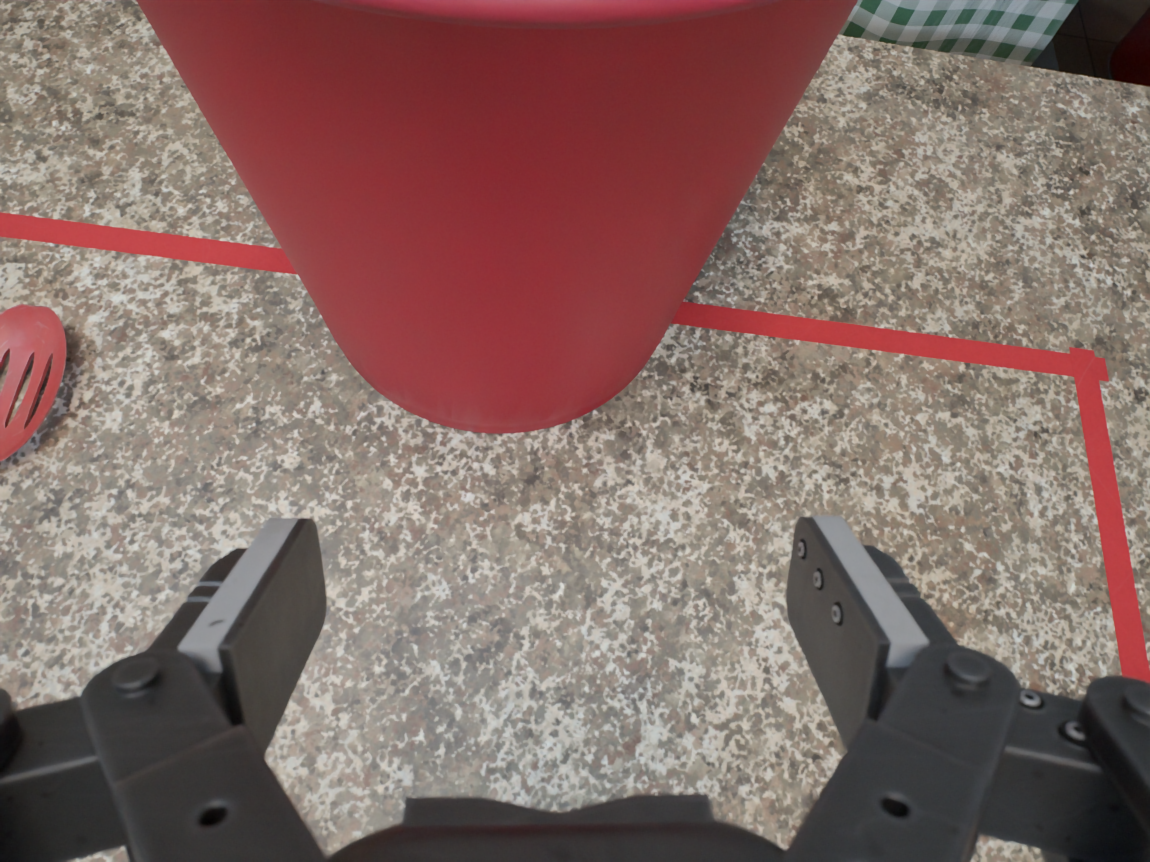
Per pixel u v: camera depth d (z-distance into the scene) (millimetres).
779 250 535
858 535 463
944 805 69
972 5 643
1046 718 93
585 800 395
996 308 535
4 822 85
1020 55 688
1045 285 547
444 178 224
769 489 468
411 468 451
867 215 554
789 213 548
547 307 307
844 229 548
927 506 474
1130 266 561
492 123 201
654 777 402
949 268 544
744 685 424
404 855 71
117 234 490
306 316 482
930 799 70
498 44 175
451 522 442
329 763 390
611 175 231
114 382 454
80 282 476
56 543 417
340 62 187
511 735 403
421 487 448
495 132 204
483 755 398
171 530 425
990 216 565
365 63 185
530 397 407
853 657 109
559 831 74
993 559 465
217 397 456
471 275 279
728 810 399
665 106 207
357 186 238
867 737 77
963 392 507
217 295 481
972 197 571
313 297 386
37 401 445
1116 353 531
